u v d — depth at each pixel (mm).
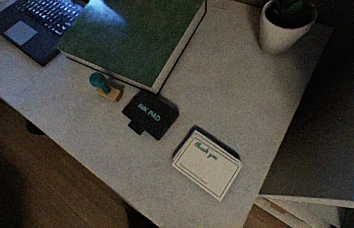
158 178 324
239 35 436
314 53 388
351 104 317
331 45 461
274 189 449
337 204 243
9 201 1104
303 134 457
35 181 1134
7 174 1179
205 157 313
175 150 341
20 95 448
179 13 405
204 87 389
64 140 380
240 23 451
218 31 450
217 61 412
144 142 355
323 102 443
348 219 449
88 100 415
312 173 318
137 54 386
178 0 419
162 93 396
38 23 534
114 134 371
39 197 1090
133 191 320
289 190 367
